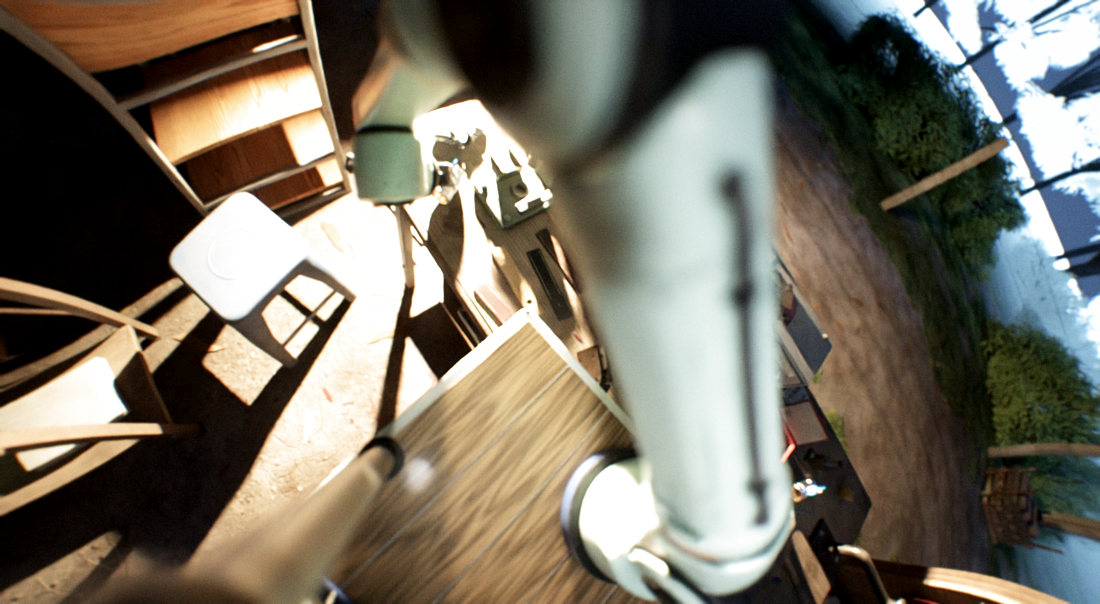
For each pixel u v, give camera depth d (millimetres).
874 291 2770
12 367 748
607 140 98
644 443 200
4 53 935
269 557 78
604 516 377
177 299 1028
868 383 2378
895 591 823
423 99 275
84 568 699
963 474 2823
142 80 1107
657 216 108
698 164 99
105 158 989
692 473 174
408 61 193
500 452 443
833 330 2359
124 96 522
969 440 3047
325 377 1176
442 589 370
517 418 464
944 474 2617
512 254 692
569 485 455
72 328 833
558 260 723
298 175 1256
